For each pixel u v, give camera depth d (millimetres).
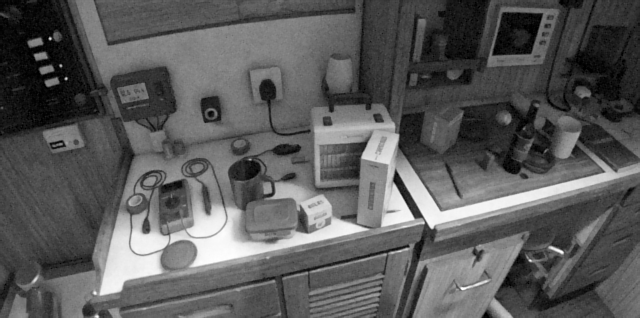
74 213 1040
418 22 1006
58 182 956
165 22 787
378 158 671
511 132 1055
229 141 1018
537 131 1064
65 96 797
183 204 787
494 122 1096
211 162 949
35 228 1029
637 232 1193
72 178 963
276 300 781
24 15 655
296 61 936
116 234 764
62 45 722
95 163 956
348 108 808
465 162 944
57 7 670
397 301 971
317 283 779
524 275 1515
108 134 915
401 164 937
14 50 690
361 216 761
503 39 1039
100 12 726
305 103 1025
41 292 955
